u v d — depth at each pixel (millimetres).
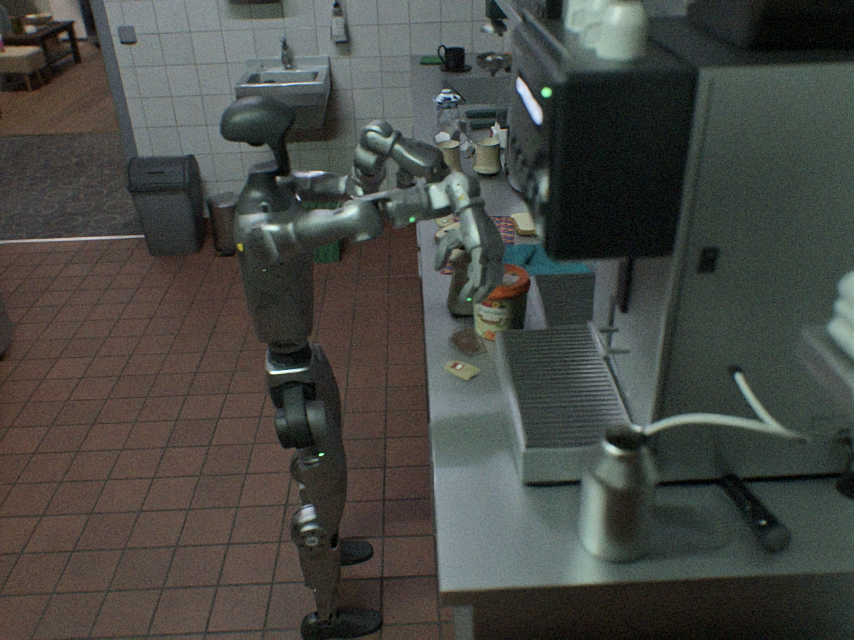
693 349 955
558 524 1018
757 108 802
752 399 921
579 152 820
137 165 3709
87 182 4921
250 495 2365
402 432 2611
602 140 815
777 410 1009
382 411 2719
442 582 940
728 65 791
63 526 2273
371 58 3695
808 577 940
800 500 1042
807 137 820
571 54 861
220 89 3745
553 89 792
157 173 3698
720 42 895
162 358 3065
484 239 1230
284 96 3413
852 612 977
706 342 950
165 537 2223
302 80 3628
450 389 1292
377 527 2233
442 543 995
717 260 892
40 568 2135
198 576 2094
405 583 2053
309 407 1577
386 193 1266
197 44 3635
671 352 956
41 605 2024
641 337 1032
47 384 2928
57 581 2094
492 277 1284
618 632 980
